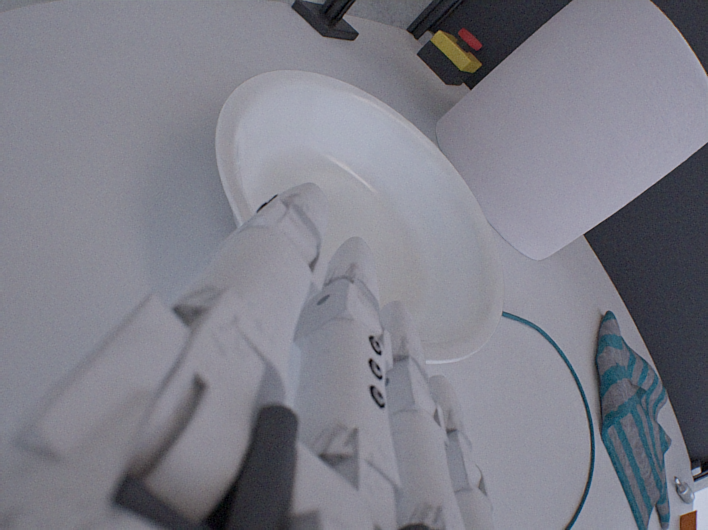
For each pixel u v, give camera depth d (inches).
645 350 22.38
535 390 9.97
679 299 20.39
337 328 2.37
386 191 9.19
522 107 11.33
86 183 5.16
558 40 10.13
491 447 7.74
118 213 5.34
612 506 9.89
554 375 11.12
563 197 11.74
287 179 7.59
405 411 2.54
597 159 10.47
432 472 2.06
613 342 15.18
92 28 6.63
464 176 13.26
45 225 4.42
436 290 8.07
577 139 10.45
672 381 22.32
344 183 8.67
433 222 8.97
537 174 11.68
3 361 3.25
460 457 2.78
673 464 17.67
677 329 21.07
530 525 7.16
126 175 5.73
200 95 7.79
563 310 14.15
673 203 18.69
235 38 9.91
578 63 9.61
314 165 8.30
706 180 16.63
